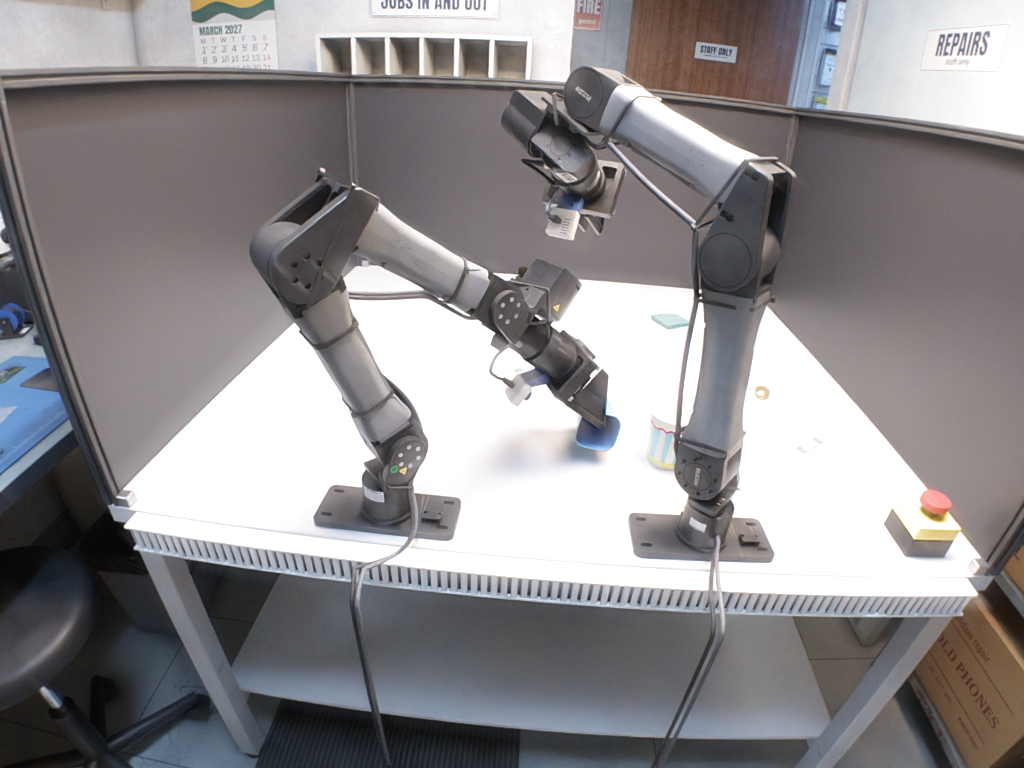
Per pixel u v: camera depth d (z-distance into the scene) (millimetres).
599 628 1171
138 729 995
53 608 736
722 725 974
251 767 1048
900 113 1311
